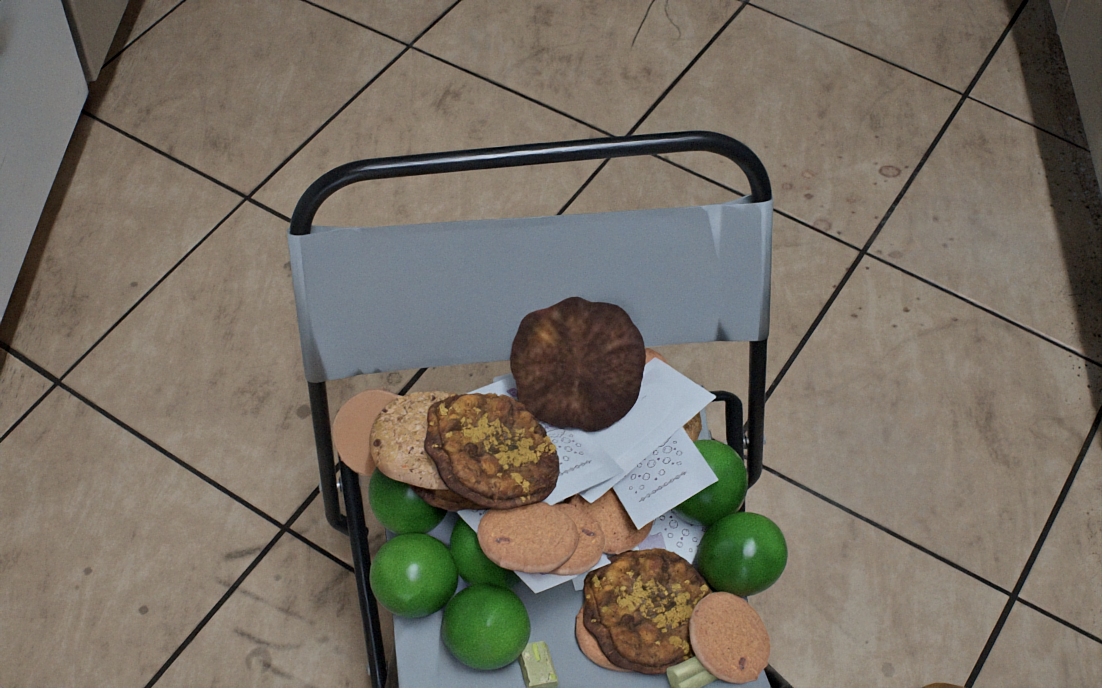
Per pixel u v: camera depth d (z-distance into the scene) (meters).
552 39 1.711
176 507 1.309
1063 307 1.463
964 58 1.702
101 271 1.484
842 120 1.630
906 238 1.520
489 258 0.905
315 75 1.671
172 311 1.451
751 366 0.981
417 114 1.630
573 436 0.930
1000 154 1.601
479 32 1.719
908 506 1.314
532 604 0.919
